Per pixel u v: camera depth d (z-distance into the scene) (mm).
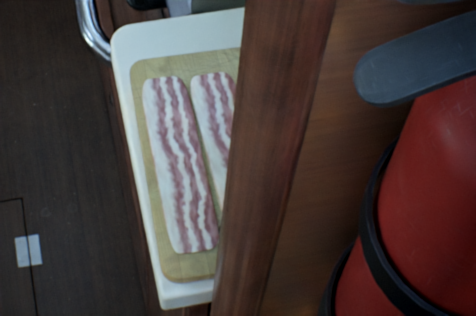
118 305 1574
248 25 390
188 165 748
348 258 523
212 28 848
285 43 379
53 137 1773
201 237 710
